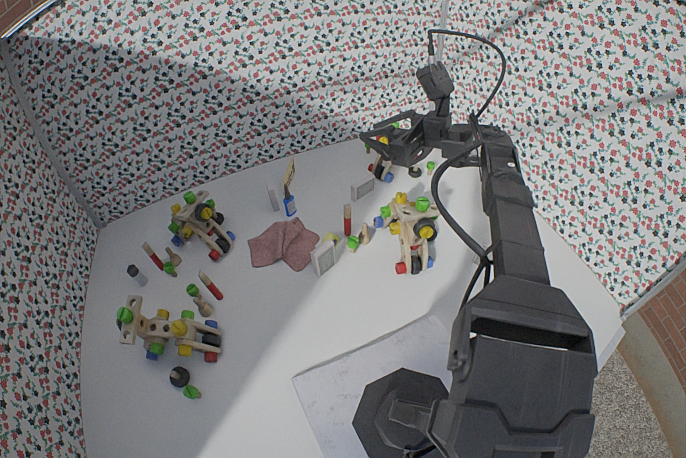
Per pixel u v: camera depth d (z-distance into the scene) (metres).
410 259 0.661
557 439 0.093
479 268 0.227
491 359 0.126
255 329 0.609
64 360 0.436
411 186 0.930
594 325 0.558
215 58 0.677
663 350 0.764
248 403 0.496
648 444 0.639
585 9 0.367
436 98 0.317
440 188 0.924
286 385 0.525
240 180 0.977
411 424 0.312
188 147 0.847
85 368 0.491
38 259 0.449
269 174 0.993
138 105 0.652
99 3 0.357
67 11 0.306
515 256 0.184
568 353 0.120
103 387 0.469
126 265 0.727
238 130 0.896
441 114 0.345
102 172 0.722
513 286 0.159
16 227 0.372
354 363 0.546
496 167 0.271
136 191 0.848
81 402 0.426
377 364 0.543
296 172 0.994
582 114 0.548
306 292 0.674
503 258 0.183
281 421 0.474
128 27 0.466
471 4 0.696
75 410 0.389
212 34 0.616
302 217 0.842
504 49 0.690
